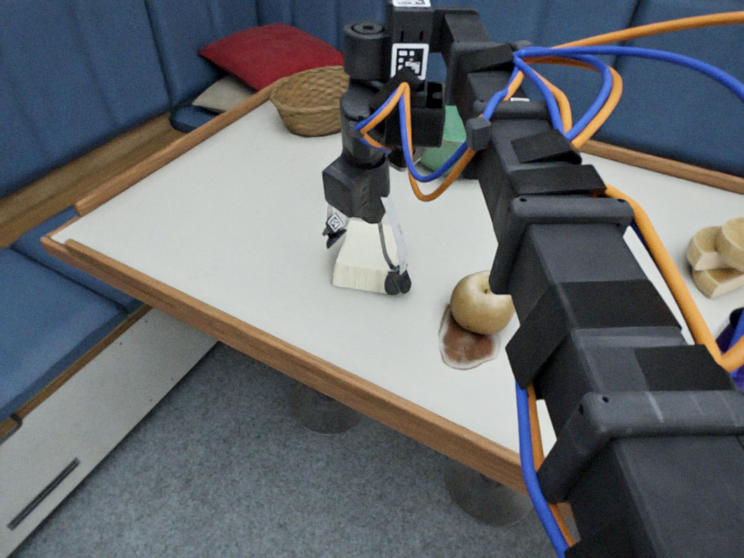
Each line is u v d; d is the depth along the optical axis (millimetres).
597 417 142
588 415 144
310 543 1144
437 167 875
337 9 1650
